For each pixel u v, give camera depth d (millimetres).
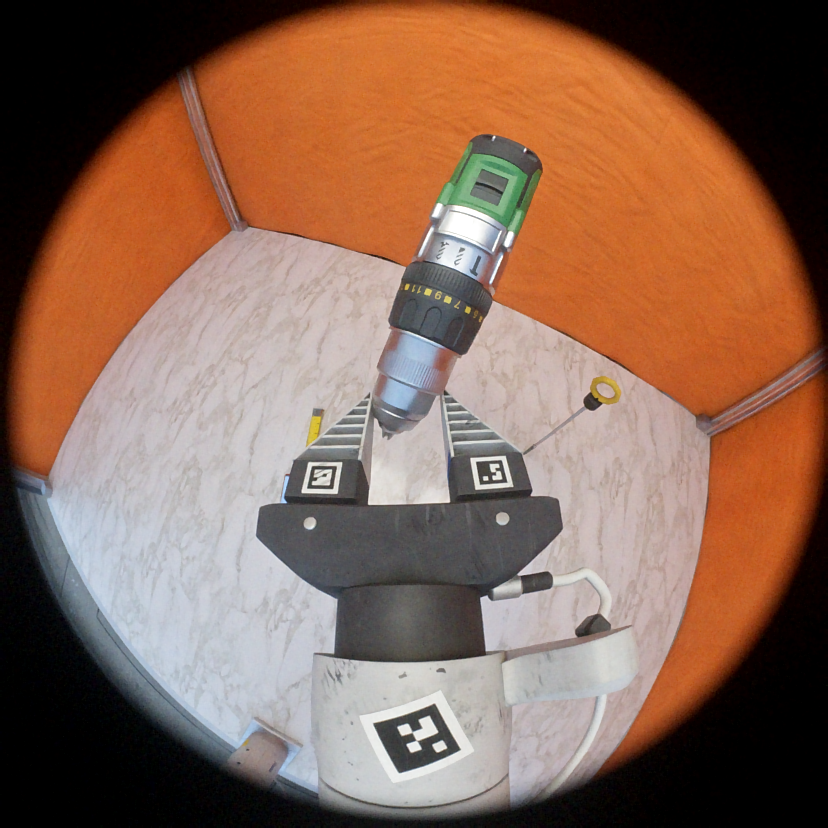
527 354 682
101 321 559
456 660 64
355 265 791
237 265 800
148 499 484
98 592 350
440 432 591
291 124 471
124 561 409
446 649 71
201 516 487
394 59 285
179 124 414
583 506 534
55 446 470
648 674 351
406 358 158
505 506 114
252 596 433
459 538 105
